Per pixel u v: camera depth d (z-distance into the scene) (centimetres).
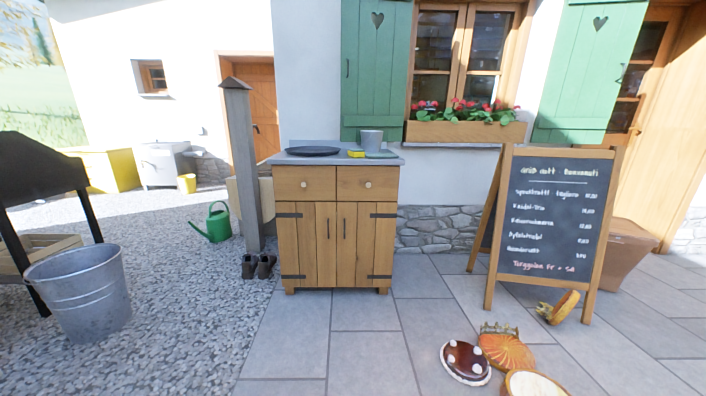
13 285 166.6
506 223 140.8
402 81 160.6
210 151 417.2
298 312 145.8
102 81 380.8
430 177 190.6
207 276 178.2
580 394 103.6
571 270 137.4
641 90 216.5
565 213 134.4
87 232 244.0
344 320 140.4
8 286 165.5
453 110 170.8
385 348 123.4
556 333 133.3
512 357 114.6
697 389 106.0
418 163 186.9
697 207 201.0
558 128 169.5
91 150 346.1
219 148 415.8
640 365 116.2
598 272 134.4
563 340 129.0
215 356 118.5
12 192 123.6
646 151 221.7
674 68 203.3
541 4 164.4
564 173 132.2
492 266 144.5
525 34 174.1
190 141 400.4
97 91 385.2
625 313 147.7
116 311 130.0
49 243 165.0
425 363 116.0
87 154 349.7
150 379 107.8
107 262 121.1
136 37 362.6
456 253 211.9
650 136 218.9
